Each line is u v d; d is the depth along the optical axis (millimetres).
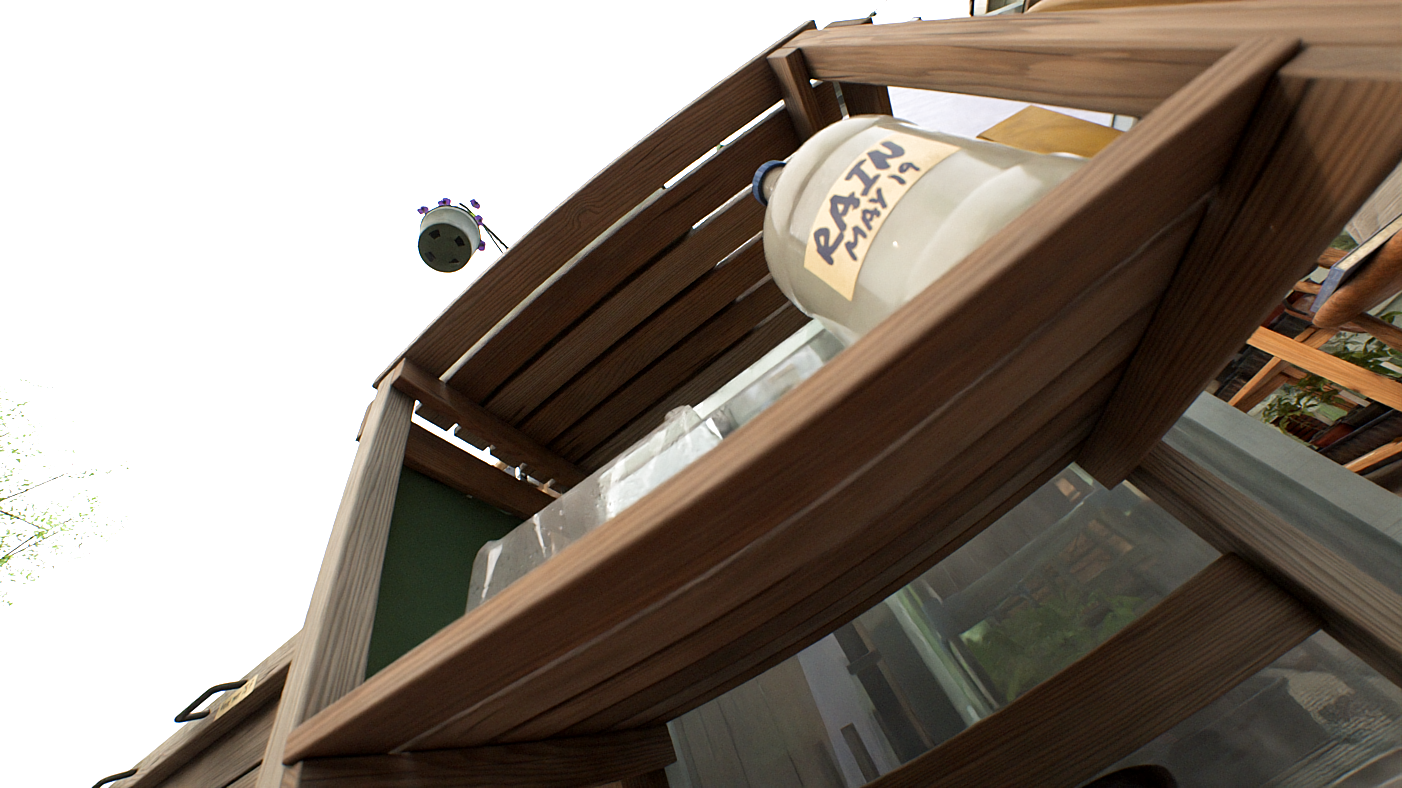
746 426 139
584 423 603
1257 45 107
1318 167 107
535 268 438
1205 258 155
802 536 184
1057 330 158
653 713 350
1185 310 177
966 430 183
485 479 517
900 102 1479
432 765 211
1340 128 98
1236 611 231
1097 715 243
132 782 526
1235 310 156
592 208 420
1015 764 252
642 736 370
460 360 515
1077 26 166
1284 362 997
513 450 534
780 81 387
